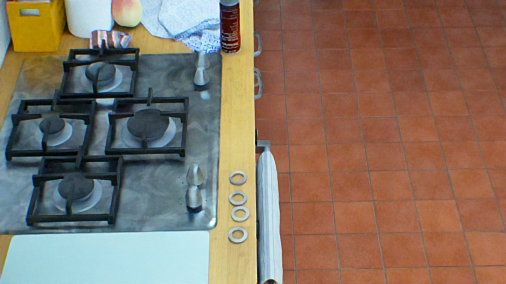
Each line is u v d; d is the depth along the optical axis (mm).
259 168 2190
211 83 2064
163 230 1708
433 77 3756
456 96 3654
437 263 2955
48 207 1752
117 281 1604
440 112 3573
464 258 2971
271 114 3567
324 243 3026
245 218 1728
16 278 1611
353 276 2913
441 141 3438
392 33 4014
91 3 2173
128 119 1929
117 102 1983
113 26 2262
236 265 1641
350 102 3625
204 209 1746
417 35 4000
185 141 1876
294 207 3160
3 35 2148
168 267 1630
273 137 3457
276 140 3443
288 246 3016
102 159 1835
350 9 4171
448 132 3477
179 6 2276
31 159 1862
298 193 3215
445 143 3426
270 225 2013
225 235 1700
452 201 3180
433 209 3150
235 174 1829
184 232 1697
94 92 1994
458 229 3074
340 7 4185
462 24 4069
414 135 3463
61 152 1849
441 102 3623
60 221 1703
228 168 1847
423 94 3665
